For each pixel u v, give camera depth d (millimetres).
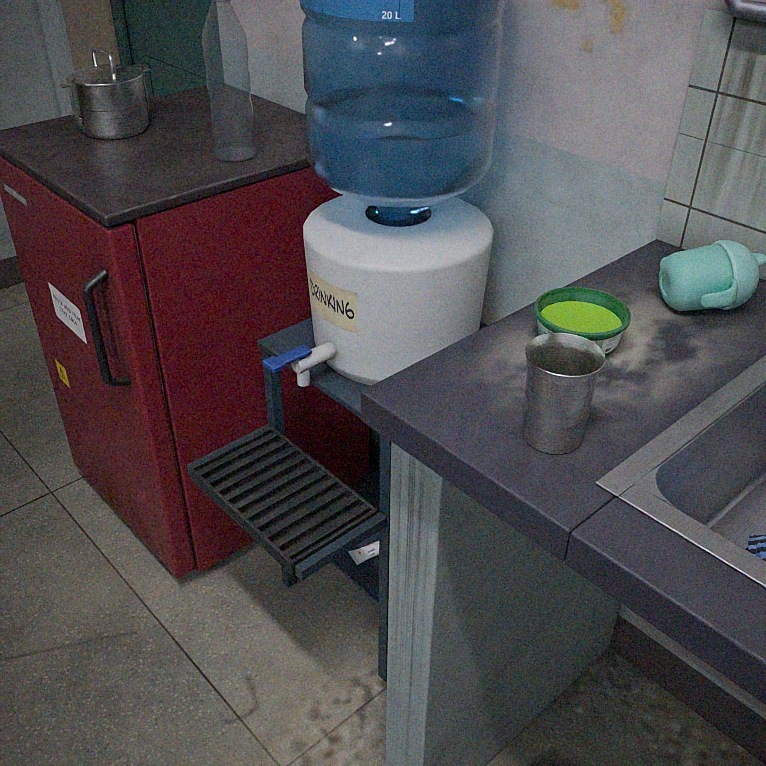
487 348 922
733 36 970
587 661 1533
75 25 2393
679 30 1027
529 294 1394
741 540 904
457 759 1291
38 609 1665
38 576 1735
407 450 831
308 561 1212
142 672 1547
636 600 663
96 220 1254
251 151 1431
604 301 947
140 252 1285
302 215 1466
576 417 747
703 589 642
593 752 1422
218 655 1578
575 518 704
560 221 1284
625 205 1184
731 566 659
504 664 1248
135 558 1778
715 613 623
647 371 887
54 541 1817
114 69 1431
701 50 1004
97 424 1669
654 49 1061
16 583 1720
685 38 1025
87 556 1782
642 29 1063
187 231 1318
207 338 1443
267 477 1353
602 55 1120
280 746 1428
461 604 1051
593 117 1168
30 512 1890
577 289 955
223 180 1323
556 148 1236
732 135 1016
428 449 802
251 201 1377
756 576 649
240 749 1423
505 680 1281
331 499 1313
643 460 762
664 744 1435
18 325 2558
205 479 1346
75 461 1931
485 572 1057
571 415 744
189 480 1566
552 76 1192
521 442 787
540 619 1268
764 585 642
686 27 1019
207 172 1350
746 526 922
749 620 618
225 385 1521
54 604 1676
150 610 1664
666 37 1043
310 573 1213
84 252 1335
